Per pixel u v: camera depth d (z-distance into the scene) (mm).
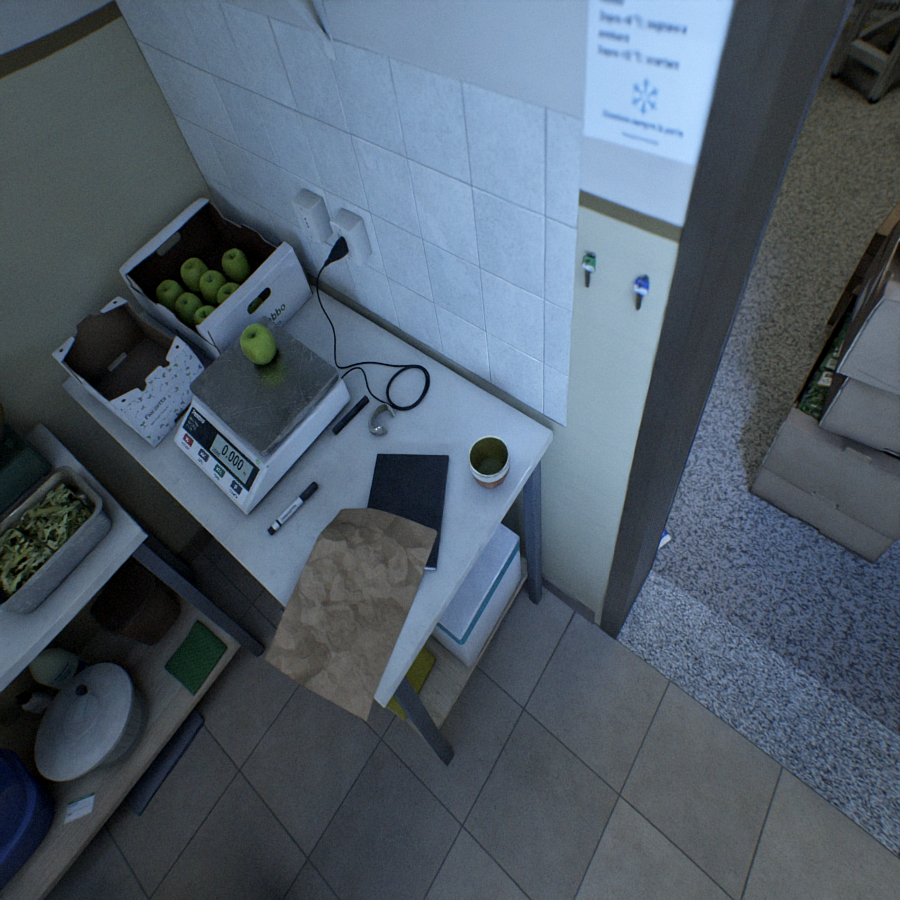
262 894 1642
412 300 1322
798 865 1517
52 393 1556
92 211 1466
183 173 1613
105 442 1732
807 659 1739
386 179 1098
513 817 1643
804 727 1656
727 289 865
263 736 1850
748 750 1646
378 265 1322
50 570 1243
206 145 1517
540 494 1424
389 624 1076
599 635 1852
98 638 1921
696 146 673
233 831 1729
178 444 1329
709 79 619
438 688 1645
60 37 1310
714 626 1819
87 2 1325
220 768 1821
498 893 1564
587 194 814
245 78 1198
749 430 2141
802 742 1639
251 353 1268
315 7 932
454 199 1005
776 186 855
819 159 2803
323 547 1110
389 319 1459
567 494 1428
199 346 1465
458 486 1203
